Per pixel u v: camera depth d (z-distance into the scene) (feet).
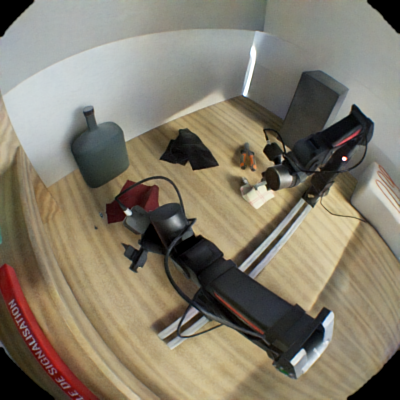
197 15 1.948
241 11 2.238
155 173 2.621
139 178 2.551
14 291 0.644
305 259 2.107
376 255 2.147
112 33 1.512
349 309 1.701
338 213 2.538
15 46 0.733
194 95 3.261
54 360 0.495
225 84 3.569
